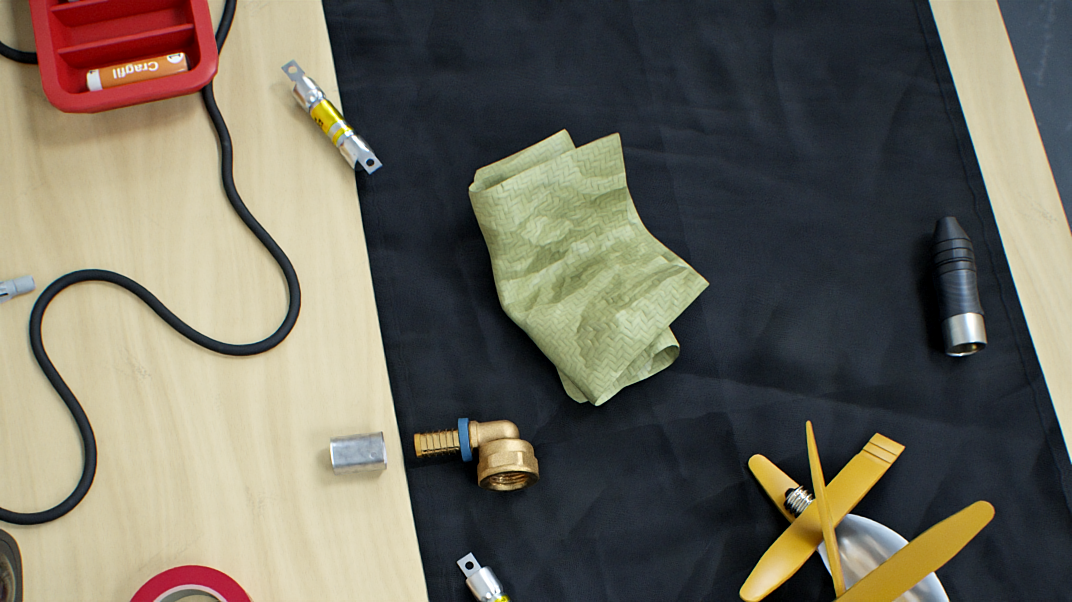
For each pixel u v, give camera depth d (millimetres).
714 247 626
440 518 591
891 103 647
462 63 649
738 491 595
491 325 615
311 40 652
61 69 621
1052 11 1583
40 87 644
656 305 572
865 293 621
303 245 624
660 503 594
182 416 602
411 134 639
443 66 649
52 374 600
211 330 613
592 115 643
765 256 625
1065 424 607
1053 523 594
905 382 610
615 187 597
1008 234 631
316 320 615
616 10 658
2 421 600
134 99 613
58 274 619
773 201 633
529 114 643
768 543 590
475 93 645
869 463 588
